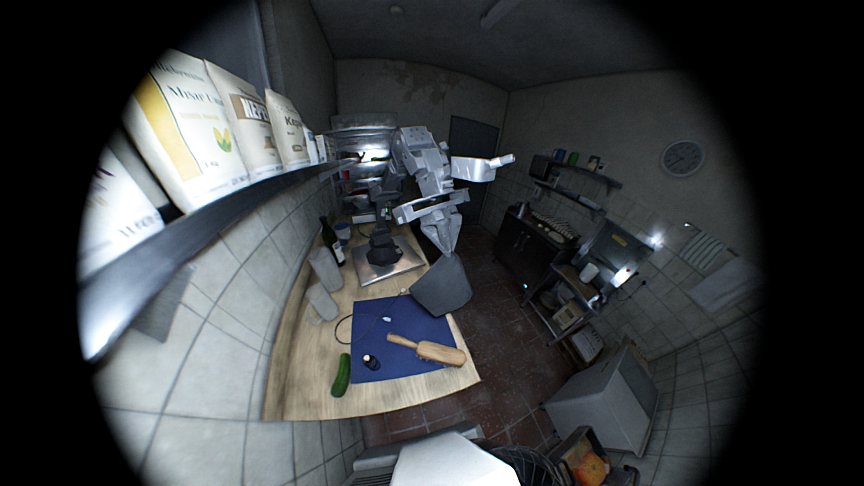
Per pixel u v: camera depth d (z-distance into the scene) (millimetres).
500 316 1606
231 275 242
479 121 1699
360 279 683
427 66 991
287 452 222
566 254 1243
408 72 1024
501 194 2447
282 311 456
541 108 1079
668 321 466
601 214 927
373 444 740
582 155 951
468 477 95
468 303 1722
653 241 561
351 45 543
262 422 205
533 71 710
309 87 473
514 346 1347
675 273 413
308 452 294
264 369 292
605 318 1103
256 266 345
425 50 719
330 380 384
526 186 1878
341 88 981
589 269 943
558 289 1600
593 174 795
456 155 2096
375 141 1267
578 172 1065
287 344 417
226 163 82
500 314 1625
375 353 466
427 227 254
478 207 2994
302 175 198
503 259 2029
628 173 602
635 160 498
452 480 98
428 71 1047
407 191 2390
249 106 87
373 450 589
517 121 1506
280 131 192
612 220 899
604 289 901
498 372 1170
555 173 1213
